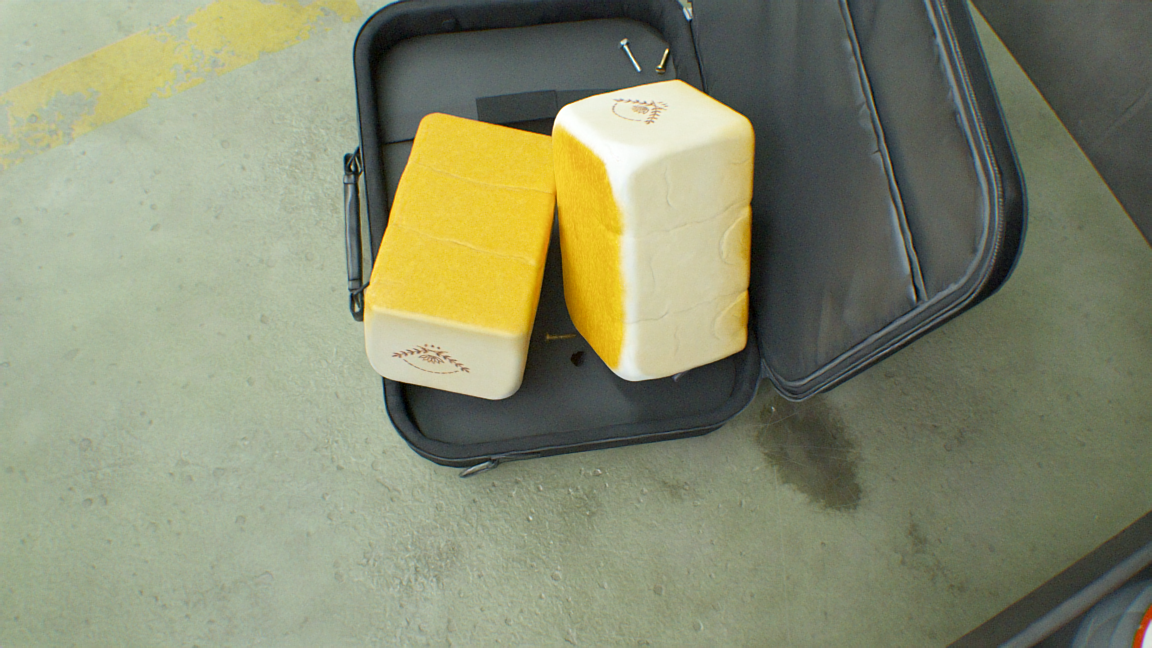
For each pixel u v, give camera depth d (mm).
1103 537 815
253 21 931
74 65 909
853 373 678
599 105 709
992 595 796
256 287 849
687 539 799
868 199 630
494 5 890
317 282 853
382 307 673
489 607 776
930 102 570
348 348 836
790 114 720
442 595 777
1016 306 876
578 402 814
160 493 792
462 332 680
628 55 912
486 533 793
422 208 719
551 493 806
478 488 804
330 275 856
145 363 824
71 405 810
